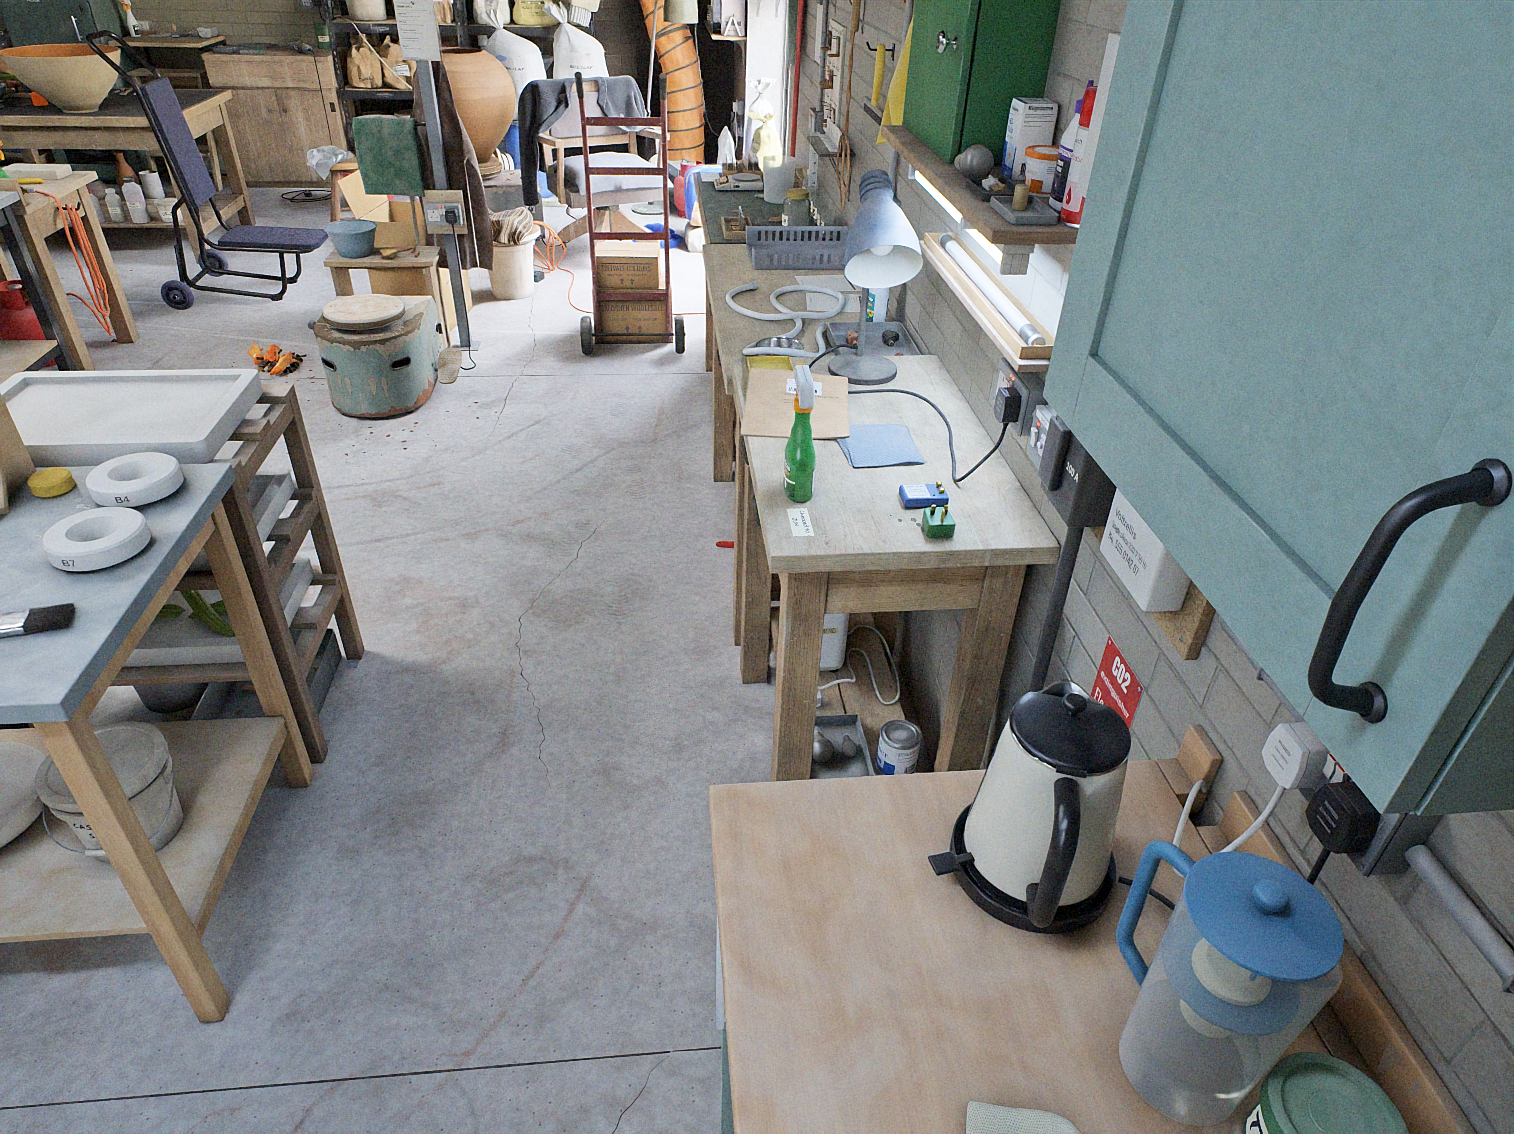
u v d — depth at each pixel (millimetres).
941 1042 914
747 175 3792
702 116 6864
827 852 1092
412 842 2186
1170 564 1157
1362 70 487
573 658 2728
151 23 6619
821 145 3167
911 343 2427
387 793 2301
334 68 6499
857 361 2160
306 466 2339
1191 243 647
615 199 5390
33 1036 1795
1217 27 609
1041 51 1572
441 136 4049
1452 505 411
